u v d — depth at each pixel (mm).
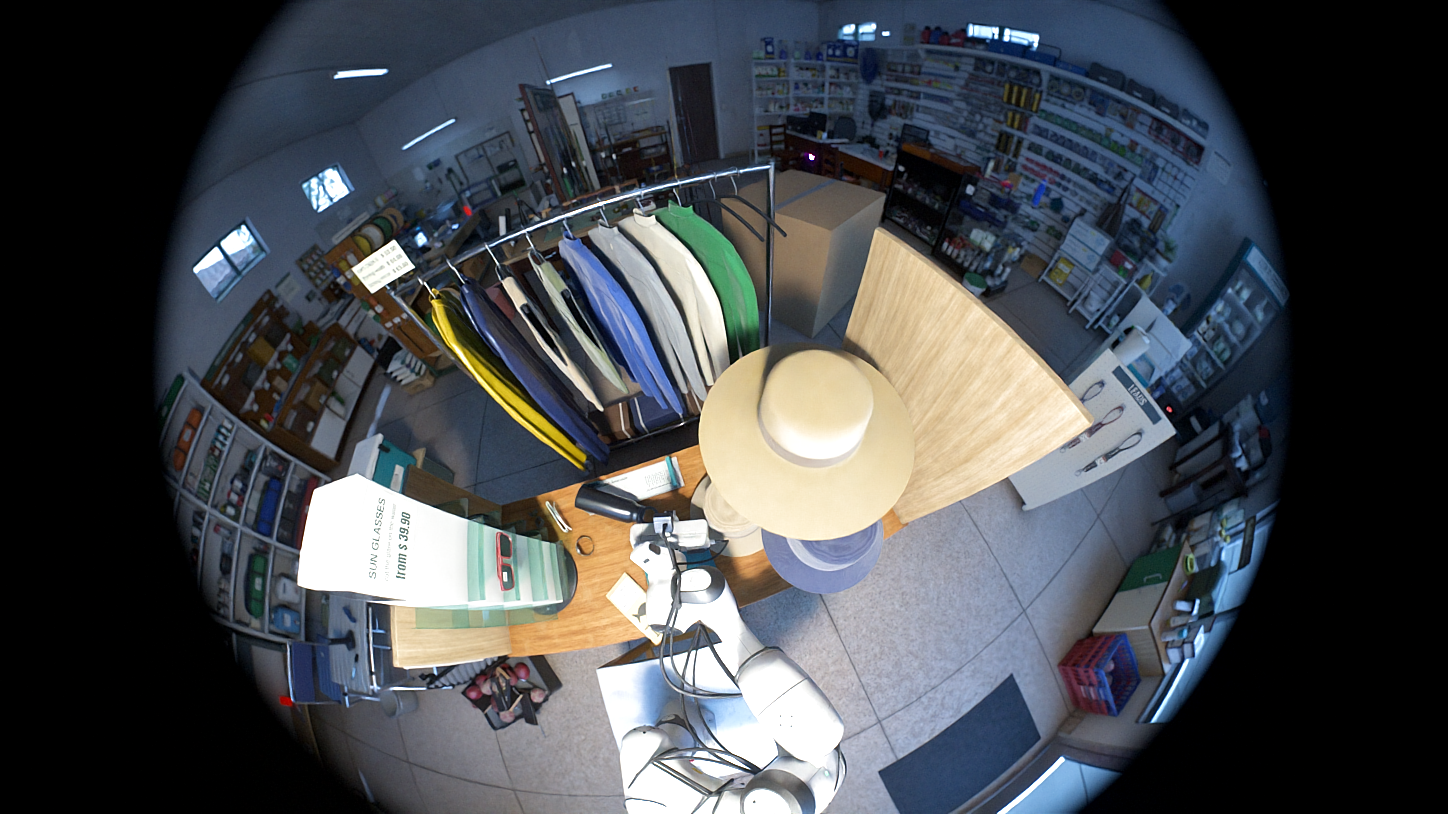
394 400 2277
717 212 3903
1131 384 603
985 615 957
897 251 521
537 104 1764
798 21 3915
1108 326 1822
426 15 1094
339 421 1903
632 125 4795
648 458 1763
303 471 1479
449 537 408
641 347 843
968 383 449
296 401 1474
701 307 838
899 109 3650
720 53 4194
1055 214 2238
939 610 1042
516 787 488
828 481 406
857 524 374
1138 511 919
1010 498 1305
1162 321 740
